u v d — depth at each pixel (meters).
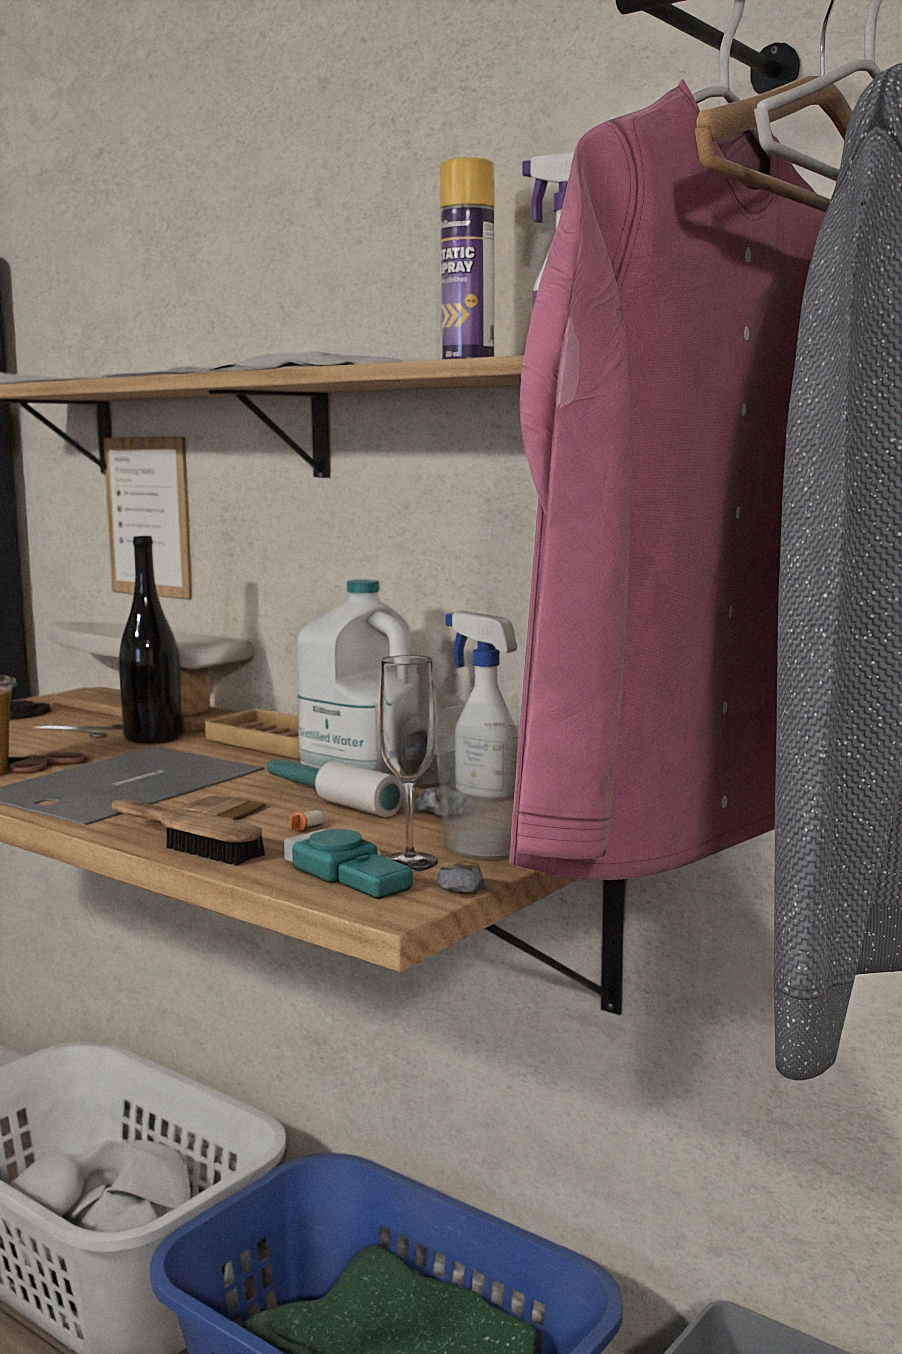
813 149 1.332
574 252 0.935
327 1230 1.896
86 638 2.027
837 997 0.854
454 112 1.600
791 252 1.170
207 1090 2.100
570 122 1.502
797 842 0.805
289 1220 1.871
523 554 1.643
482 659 1.527
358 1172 1.885
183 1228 1.731
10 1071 2.175
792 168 1.163
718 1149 1.602
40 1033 2.554
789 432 0.831
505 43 1.539
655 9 1.128
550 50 1.503
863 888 0.859
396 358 1.720
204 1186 2.096
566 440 0.892
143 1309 1.790
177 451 2.011
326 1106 2.051
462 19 1.571
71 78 2.039
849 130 0.817
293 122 1.766
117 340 2.070
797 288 1.189
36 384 1.829
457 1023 1.845
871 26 0.988
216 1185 1.832
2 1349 1.878
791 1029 0.813
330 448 1.820
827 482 0.792
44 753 1.789
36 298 2.185
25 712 2.012
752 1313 1.554
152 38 1.911
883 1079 1.450
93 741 1.858
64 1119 2.247
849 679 0.834
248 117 1.817
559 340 0.945
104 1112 2.251
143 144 1.960
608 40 1.456
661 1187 1.666
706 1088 1.599
